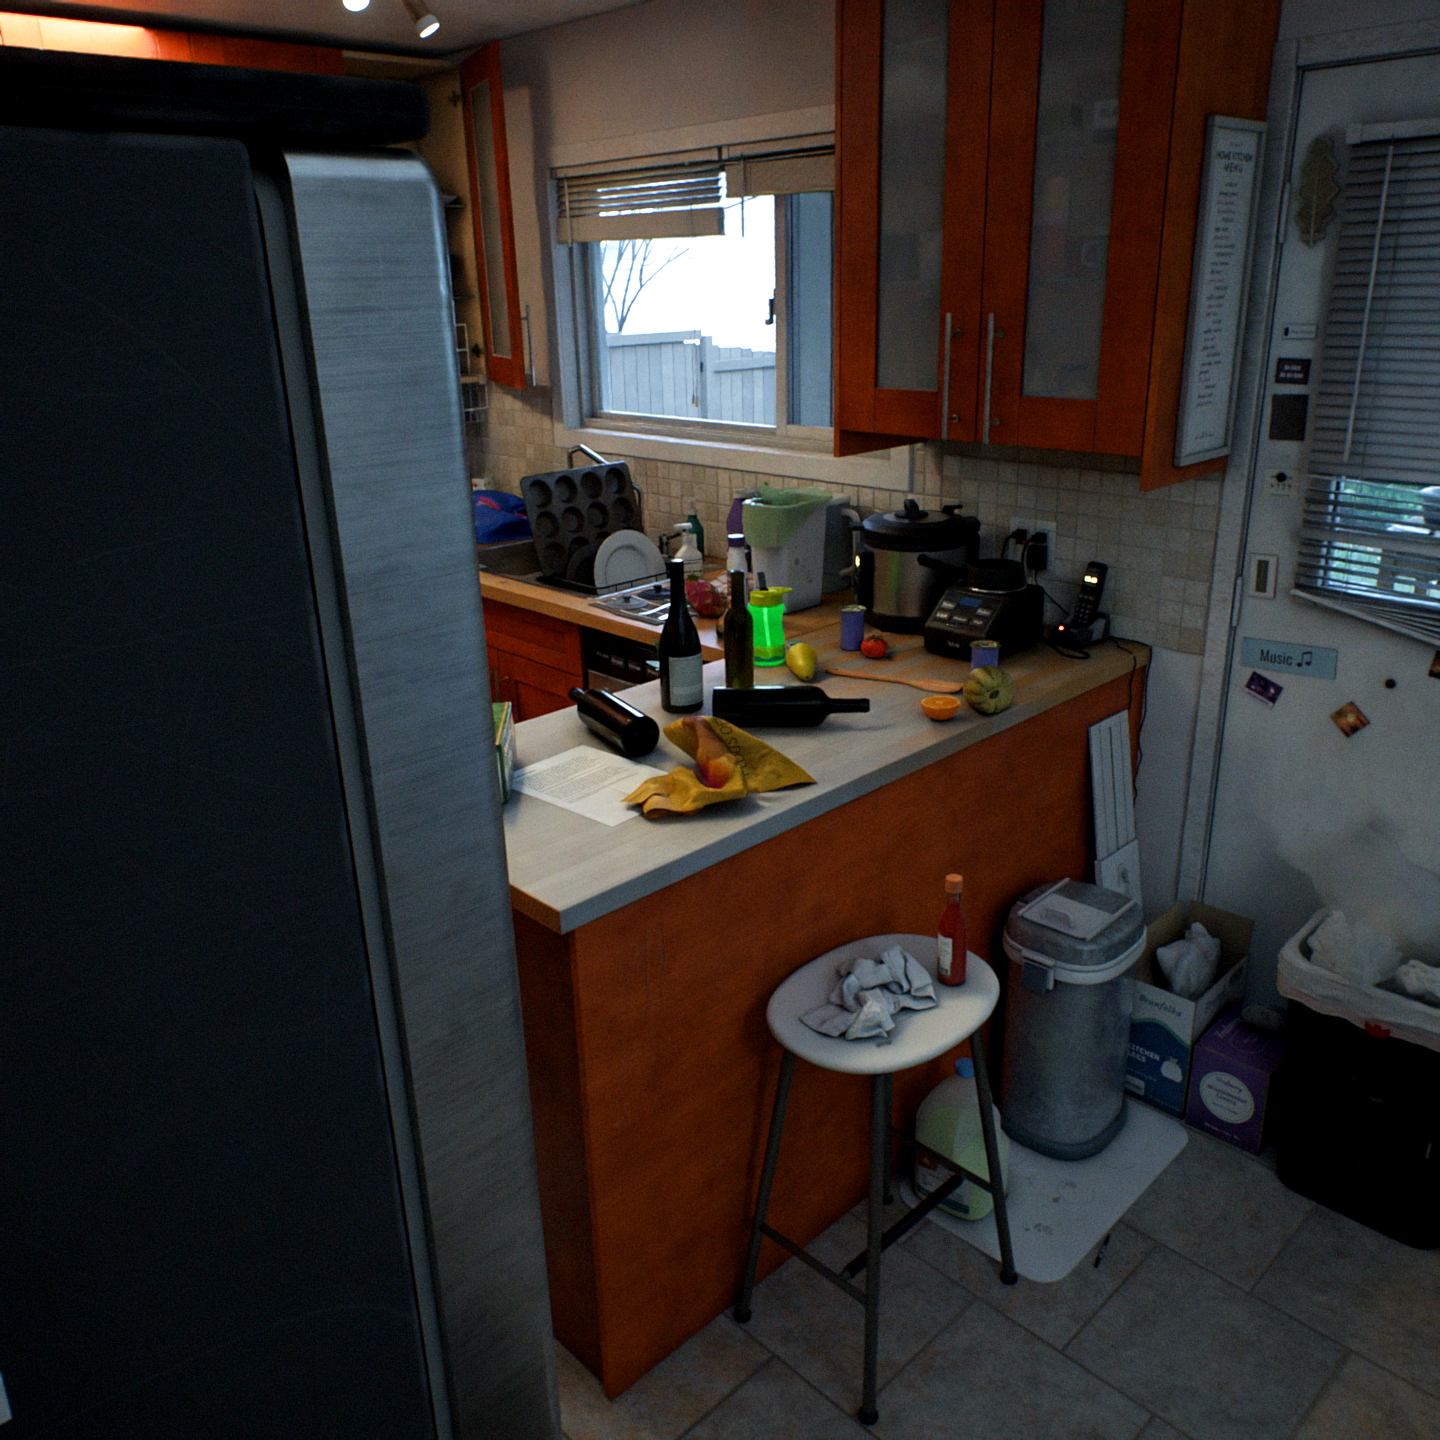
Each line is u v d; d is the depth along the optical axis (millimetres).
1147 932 2633
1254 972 2721
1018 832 2481
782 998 1937
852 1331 2091
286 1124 518
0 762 408
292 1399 554
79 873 434
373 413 472
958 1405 1949
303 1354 552
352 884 515
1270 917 2660
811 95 2979
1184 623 2622
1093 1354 2034
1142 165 2108
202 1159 494
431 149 4128
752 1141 2078
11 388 385
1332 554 2414
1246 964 2656
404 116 454
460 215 4105
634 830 1864
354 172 446
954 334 2442
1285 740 2534
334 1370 567
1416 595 2258
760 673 2580
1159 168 2089
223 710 458
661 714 2354
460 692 530
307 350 454
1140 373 2206
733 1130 2033
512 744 2085
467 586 521
